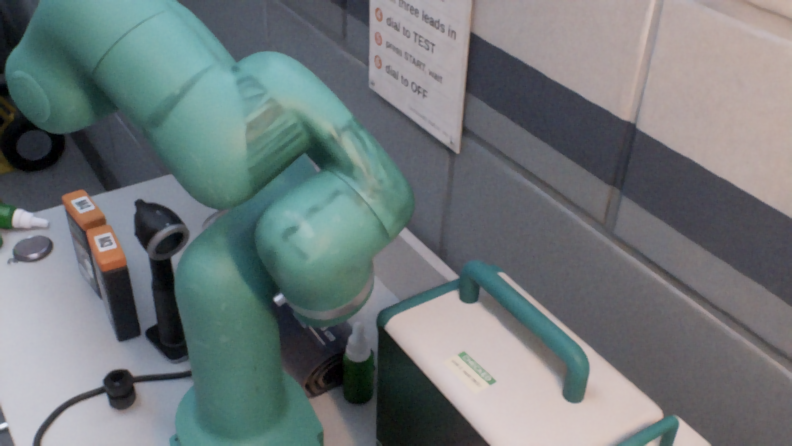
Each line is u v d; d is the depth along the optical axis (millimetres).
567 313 798
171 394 901
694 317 659
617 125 667
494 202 845
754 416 637
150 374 915
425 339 667
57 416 871
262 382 725
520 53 742
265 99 581
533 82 738
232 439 751
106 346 957
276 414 764
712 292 634
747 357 625
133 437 852
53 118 637
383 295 1046
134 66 567
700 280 641
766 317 598
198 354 699
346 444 854
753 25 540
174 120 571
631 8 619
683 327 673
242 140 575
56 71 613
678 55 594
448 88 843
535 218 795
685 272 652
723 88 570
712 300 637
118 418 872
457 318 688
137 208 869
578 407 614
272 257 580
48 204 2660
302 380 881
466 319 688
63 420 867
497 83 783
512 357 653
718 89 574
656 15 604
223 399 721
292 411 790
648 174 653
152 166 2061
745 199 583
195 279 650
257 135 579
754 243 588
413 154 958
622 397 623
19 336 965
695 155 608
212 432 755
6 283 1041
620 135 668
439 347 660
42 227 1132
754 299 603
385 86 950
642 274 694
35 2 2765
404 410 699
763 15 532
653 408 616
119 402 867
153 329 971
